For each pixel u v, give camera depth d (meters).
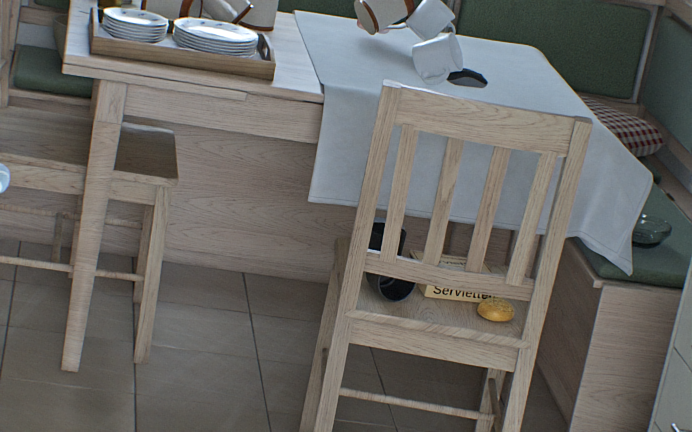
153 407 4.197
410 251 3.985
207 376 4.422
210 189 5.044
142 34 4.104
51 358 4.348
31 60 5.028
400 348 3.735
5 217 5.001
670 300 4.263
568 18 5.413
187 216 5.059
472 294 3.867
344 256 3.998
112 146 4.130
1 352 4.327
